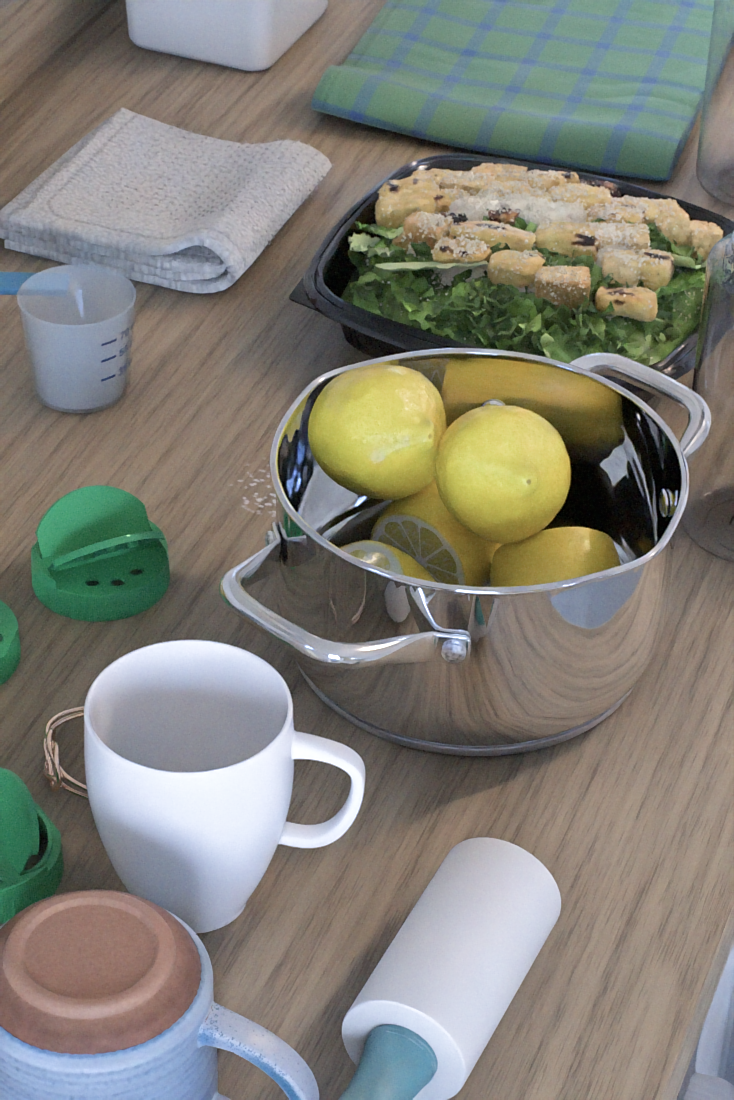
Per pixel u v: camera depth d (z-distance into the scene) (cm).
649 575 114.6
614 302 138.6
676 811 115.6
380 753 118.1
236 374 142.1
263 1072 103.1
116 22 175.3
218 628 124.8
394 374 120.7
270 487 133.9
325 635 116.1
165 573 126.4
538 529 119.1
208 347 144.1
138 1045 94.1
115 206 151.7
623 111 164.8
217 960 107.8
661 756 118.4
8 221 151.0
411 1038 99.4
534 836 114.1
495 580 121.1
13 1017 94.3
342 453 120.1
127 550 126.8
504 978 102.4
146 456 135.8
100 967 95.6
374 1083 98.2
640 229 143.2
